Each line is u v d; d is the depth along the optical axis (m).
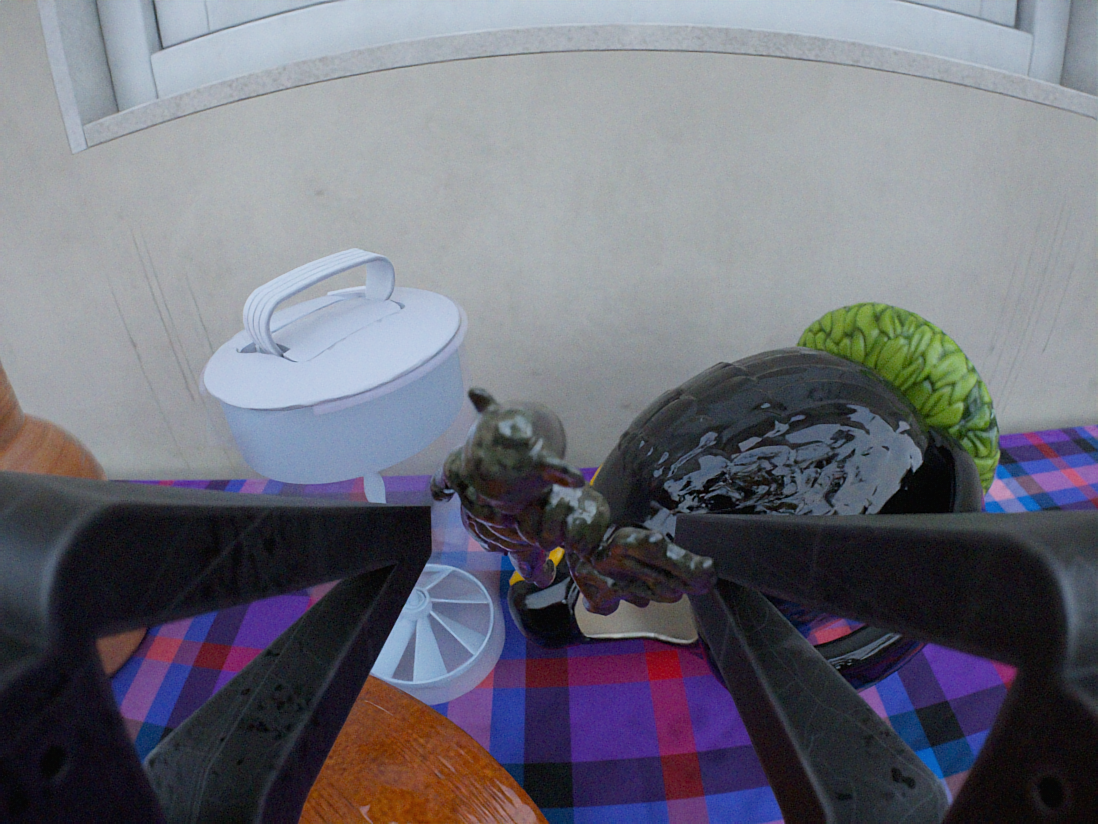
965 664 0.257
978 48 0.320
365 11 0.330
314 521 0.057
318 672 0.061
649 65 0.317
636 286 0.408
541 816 0.147
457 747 0.155
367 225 0.379
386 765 0.145
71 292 0.395
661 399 0.270
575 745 0.256
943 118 0.319
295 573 0.053
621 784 0.235
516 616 0.258
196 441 0.492
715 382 0.254
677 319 0.423
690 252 0.392
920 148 0.335
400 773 0.143
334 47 0.344
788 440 0.218
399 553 0.084
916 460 0.217
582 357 0.443
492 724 0.269
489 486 0.060
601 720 0.267
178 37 0.338
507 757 0.252
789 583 0.057
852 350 0.285
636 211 0.375
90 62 0.309
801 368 0.244
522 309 0.419
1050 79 0.323
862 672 0.164
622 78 0.322
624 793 0.230
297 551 0.053
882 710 0.246
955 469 0.208
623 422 0.479
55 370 0.442
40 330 0.415
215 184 0.354
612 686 0.285
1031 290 0.394
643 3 0.330
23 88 0.288
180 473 0.517
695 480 0.222
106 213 0.358
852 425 0.217
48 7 0.257
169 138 0.330
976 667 0.253
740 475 0.216
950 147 0.331
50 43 0.273
